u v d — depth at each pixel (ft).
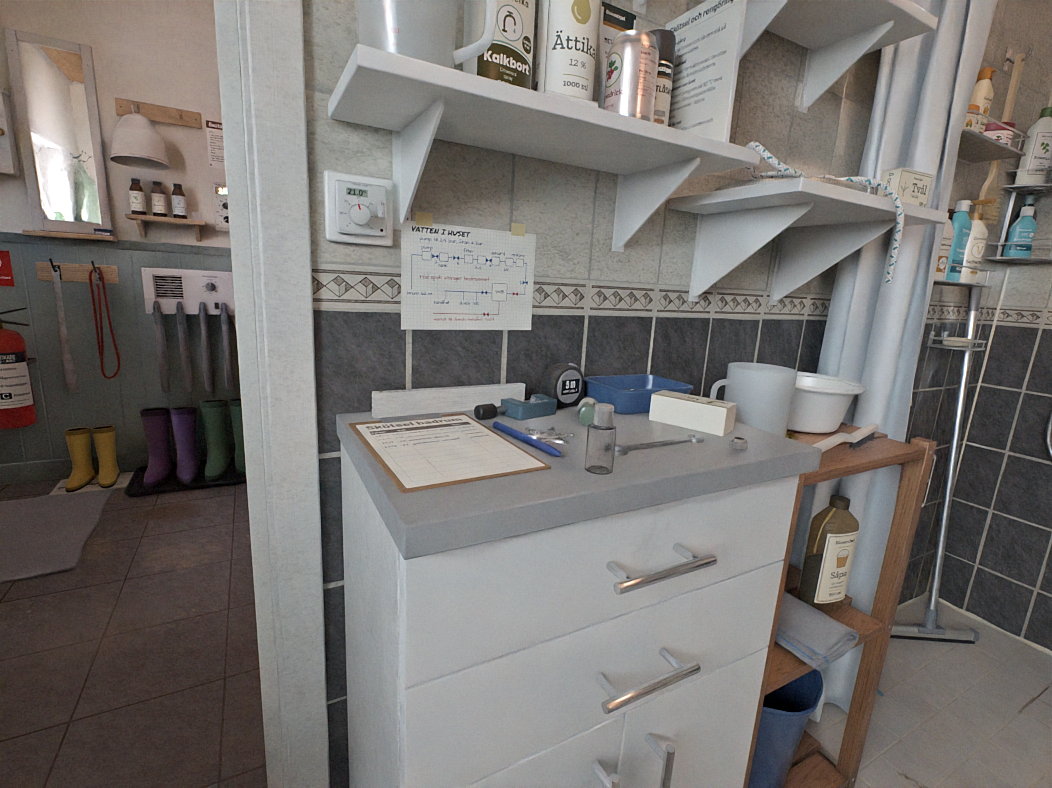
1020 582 5.270
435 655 1.483
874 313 3.518
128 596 5.186
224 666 4.352
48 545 5.944
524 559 1.568
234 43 1.943
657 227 2.908
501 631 1.585
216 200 7.984
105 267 7.539
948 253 4.047
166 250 7.873
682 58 2.494
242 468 8.194
